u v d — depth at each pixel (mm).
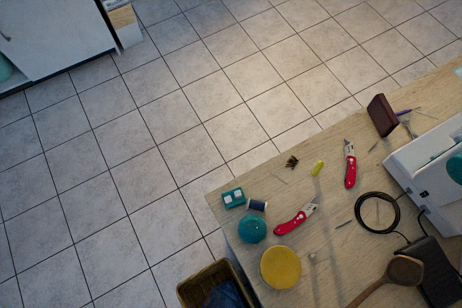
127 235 1566
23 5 1498
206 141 1776
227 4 2235
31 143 1807
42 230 1591
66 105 1911
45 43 1710
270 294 756
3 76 1830
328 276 769
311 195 856
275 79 1943
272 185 872
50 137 1820
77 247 1549
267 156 1724
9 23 1532
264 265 704
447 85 994
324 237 808
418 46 2018
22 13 1525
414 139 838
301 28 2115
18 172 1732
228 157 1729
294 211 839
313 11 2179
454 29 2068
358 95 1874
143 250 1533
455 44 2015
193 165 1716
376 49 2018
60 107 1906
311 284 762
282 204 848
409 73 1930
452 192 691
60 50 1790
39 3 1528
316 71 1959
